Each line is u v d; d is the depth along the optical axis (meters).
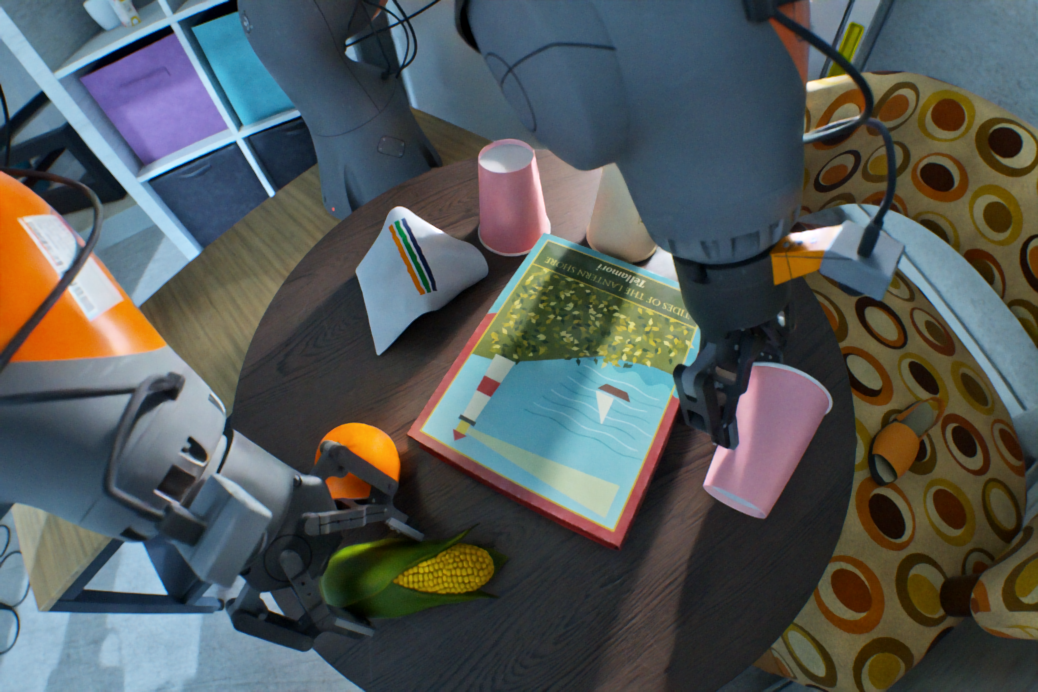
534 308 0.419
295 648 0.221
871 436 0.492
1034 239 0.450
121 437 0.116
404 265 0.432
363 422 0.403
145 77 0.784
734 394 0.287
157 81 0.802
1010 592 0.277
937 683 0.375
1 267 0.104
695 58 0.144
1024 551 0.301
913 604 0.385
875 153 0.528
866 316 0.589
